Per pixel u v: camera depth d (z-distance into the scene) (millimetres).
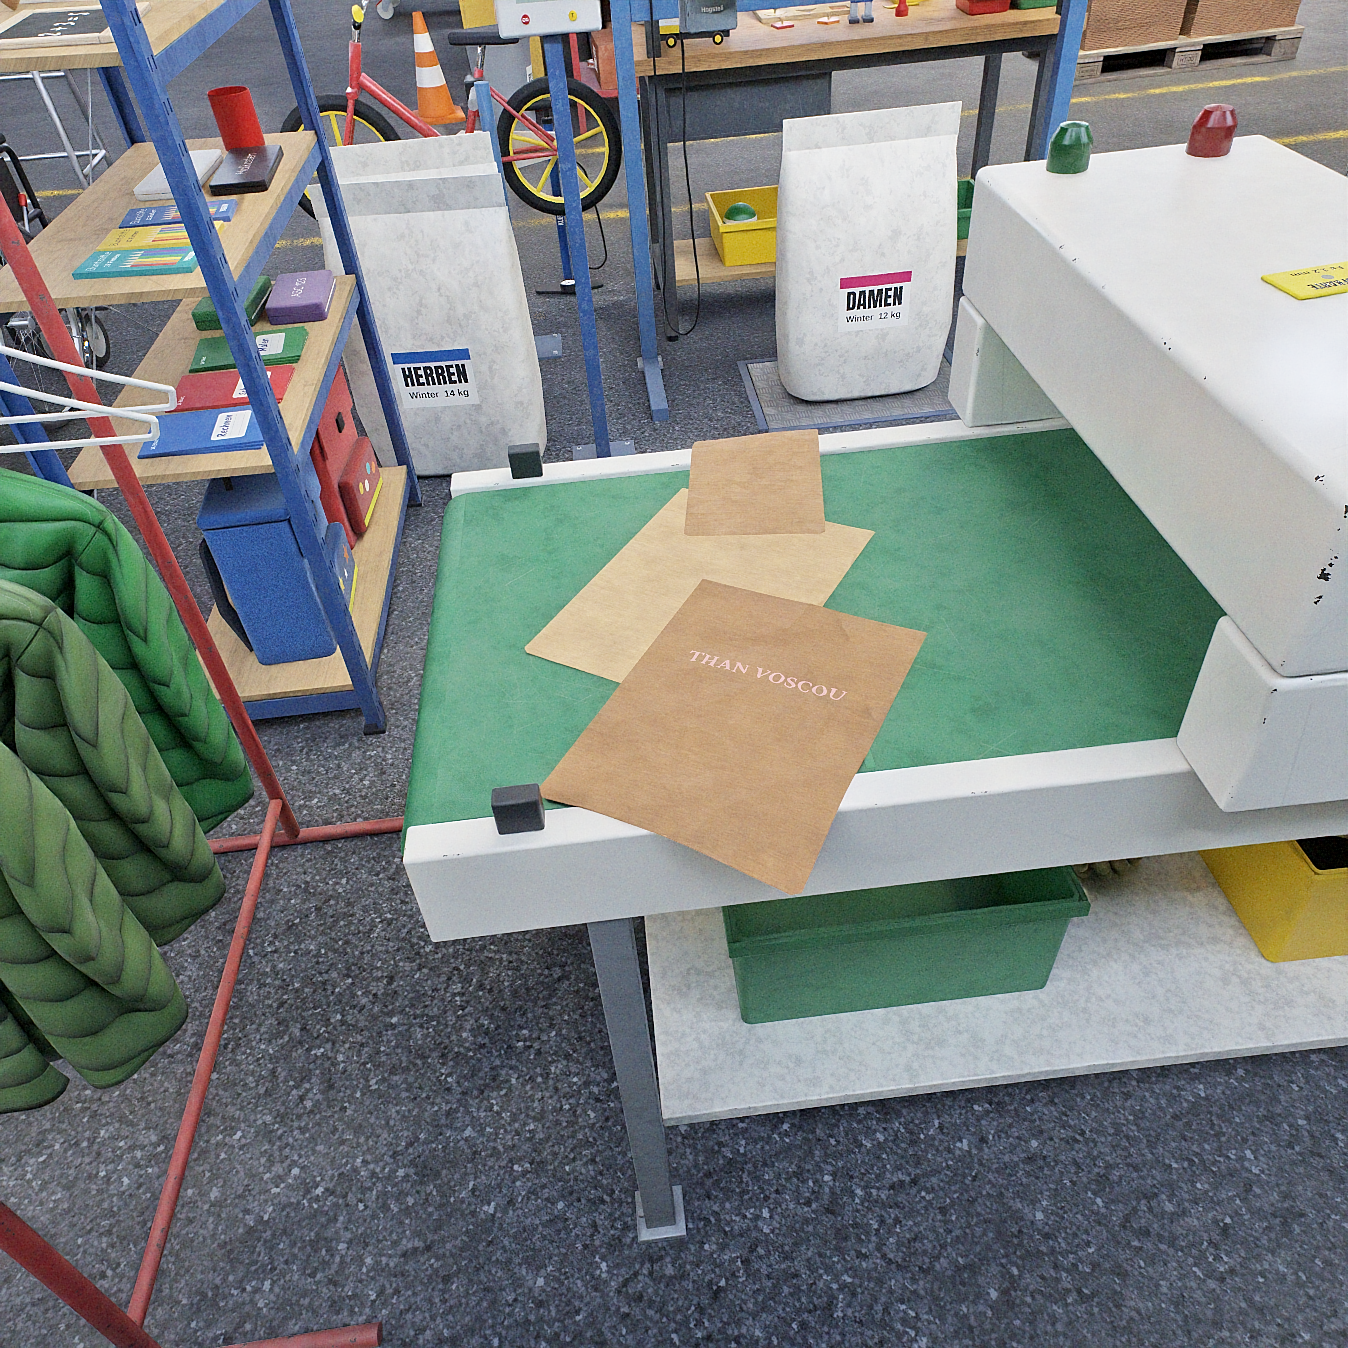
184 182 1484
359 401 2810
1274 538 746
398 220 2610
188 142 2242
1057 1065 1317
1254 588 776
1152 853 971
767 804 893
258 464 1796
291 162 2091
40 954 909
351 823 1964
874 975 1326
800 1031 1370
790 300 2949
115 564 1047
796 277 2901
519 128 5599
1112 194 1127
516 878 902
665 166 3221
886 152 2806
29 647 912
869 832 911
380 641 2285
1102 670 1008
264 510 1957
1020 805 907
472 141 2861
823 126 2767
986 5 3116
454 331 2667
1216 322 876
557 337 3642
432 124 5957
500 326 2677
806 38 3062
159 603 1114
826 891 959
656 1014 1401
